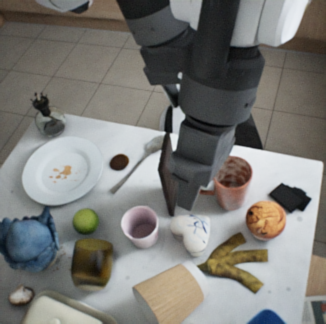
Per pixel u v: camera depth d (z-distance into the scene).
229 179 0.831
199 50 0.355
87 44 2.472
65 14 2.438
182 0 0.378
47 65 2.397
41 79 2.322
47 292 0.734
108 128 0.989
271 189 0.821
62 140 0.961
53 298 0.732
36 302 0.680
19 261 0.711
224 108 0.405
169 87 0.621
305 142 1.790
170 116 1.109
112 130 0.983
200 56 0.357
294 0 0.348
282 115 1.906
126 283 0.741
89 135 0.983
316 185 0.812
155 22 0.498
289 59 2.141
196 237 0.730
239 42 0.369
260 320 0.616
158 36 0.511
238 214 0.797
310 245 0.737
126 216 0.760
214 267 0.720
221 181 0.828
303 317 0.921
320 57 2.119
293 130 1.841
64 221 0.841
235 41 0.371
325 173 1.678
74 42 2.505
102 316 0.695
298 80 2.035
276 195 0.800
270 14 0.343
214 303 0.697
